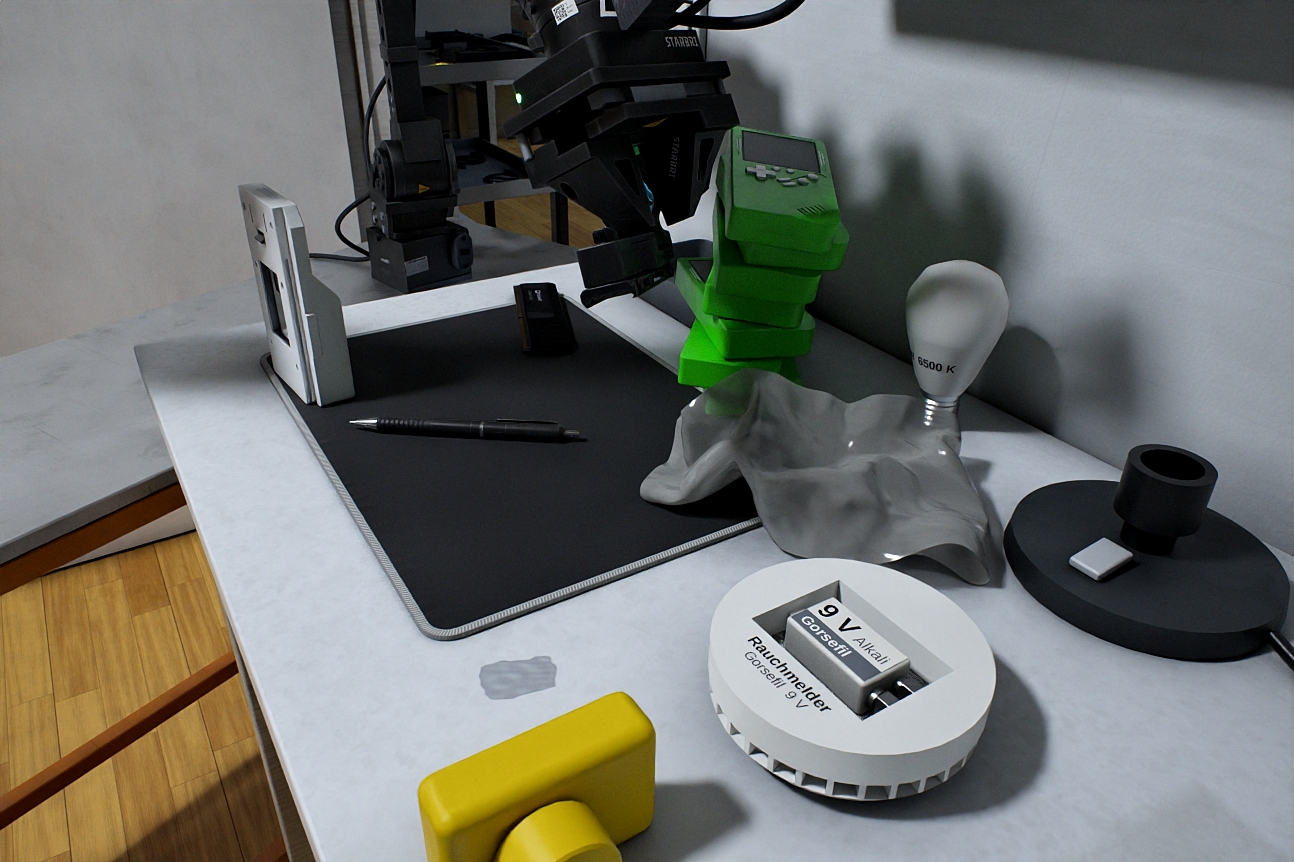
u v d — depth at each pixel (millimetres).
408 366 654
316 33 1661
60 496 754
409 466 538
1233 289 479
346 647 411
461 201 2243
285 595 441
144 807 1343
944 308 534
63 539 737
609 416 595
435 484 522
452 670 400
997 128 574
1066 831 335
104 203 1589
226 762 1416
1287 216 450
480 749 363
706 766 358
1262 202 458
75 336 1028
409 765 356
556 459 548
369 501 506
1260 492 494
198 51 1572
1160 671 407
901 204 654
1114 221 525
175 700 1256
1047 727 378
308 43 1661
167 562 1838
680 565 466
